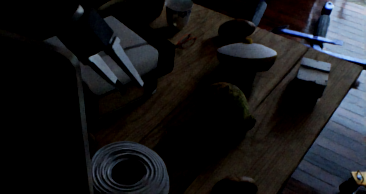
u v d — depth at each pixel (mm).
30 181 369
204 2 2928
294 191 1856
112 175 898
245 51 1094
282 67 1200
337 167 1952
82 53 821
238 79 1161
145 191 832
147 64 1022
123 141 919
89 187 351
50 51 259
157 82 1147
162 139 1005
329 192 1855
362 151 2021
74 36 792
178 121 1047
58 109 286
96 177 853
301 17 2817
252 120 1003
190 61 1212
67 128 297
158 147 988
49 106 286
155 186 844
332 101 1106
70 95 275
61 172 338
